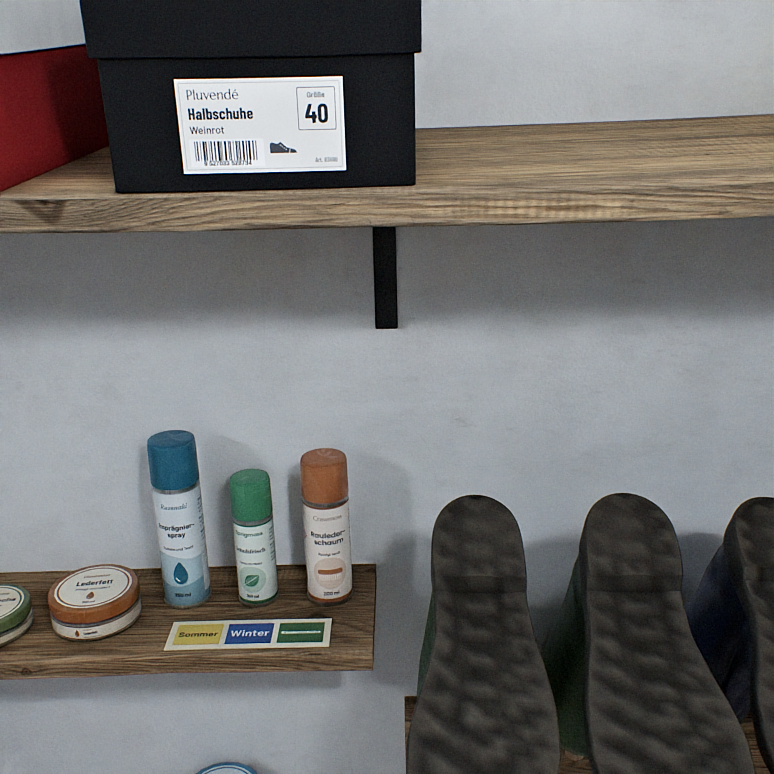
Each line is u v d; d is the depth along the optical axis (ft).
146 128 2.162
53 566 3.837
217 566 3.815
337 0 2.066
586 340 3.475
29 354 3.517
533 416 3.585
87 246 3.370
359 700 4.059
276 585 3.583
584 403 3.564
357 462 3.661
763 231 3.329
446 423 3.599
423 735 2.530
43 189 2.267
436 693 2.588
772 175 2.203
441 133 3.046
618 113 3.192
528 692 2.590
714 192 2.205
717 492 3.690
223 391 3.561
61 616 3.372
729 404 3.559
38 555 3.819
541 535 3.767
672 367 3.510
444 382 3.539
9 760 4.176
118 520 3.761
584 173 2.311
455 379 3.535
